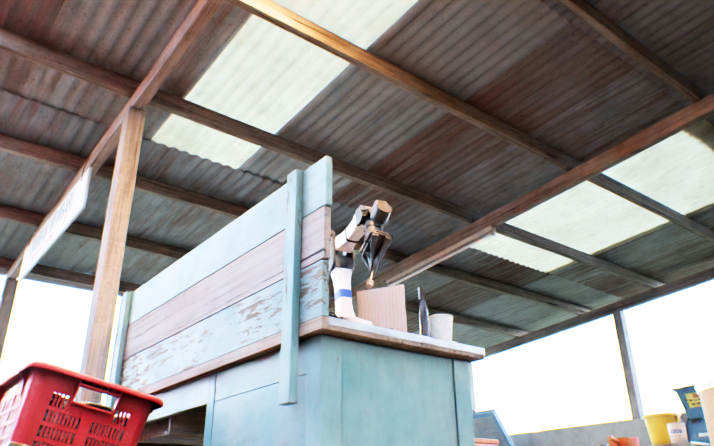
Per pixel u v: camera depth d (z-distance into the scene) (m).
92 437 1.902
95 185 4.365
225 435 1.868
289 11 3.062
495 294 6.667
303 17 3.112
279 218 1.878
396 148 4.204
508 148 4.280
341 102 3.754
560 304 6.904
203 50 3.310
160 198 4.583
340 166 4.217
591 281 6.557
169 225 4.953
